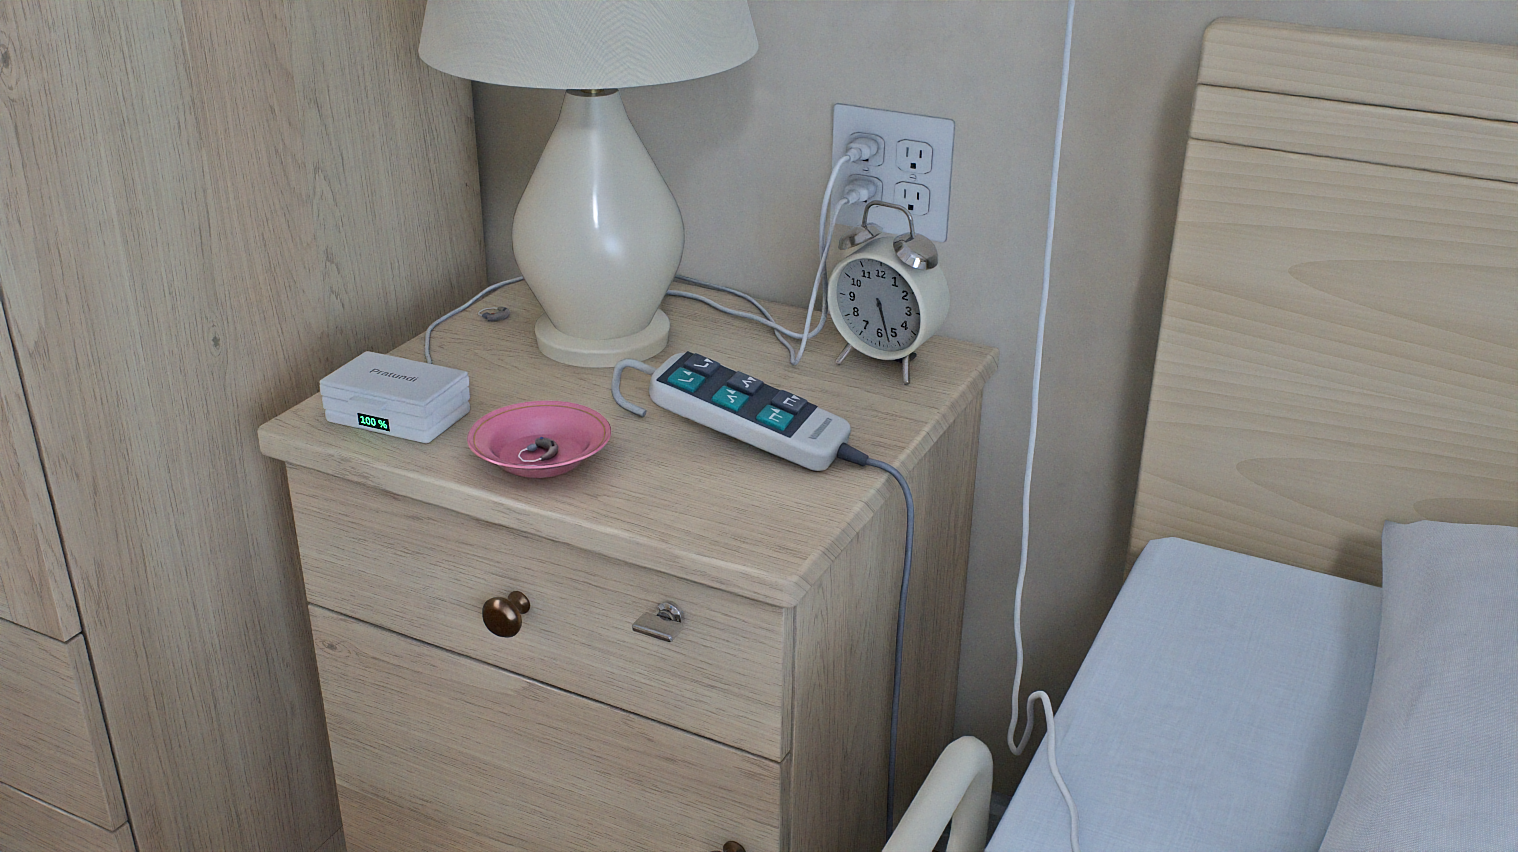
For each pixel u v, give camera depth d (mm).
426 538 1183
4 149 1046
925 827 870
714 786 1150
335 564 1249
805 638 1091
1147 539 1241
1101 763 930
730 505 1099
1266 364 1132
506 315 1399
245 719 1405
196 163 1204
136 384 1198
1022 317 1353
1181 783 911
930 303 1247
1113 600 1433
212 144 1215
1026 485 1260
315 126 1317
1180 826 875
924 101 1310
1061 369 1357
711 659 1095
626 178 1248
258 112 1252
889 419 1224
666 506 1097
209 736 1365
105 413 1176
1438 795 747
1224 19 1056
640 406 1241
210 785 1381
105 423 1179
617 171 1245
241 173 1250
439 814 1328
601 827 1233
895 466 1158
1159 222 1258
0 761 1325
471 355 1328
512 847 1299
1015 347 1369
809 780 1171
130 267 1167
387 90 1391
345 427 1204
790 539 1058
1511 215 1011
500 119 1530
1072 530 1422
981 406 1386
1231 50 1050
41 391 1118
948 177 1324
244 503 1340
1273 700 986
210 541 1312
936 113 1310
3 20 1023
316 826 1540
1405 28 1112
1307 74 1033
